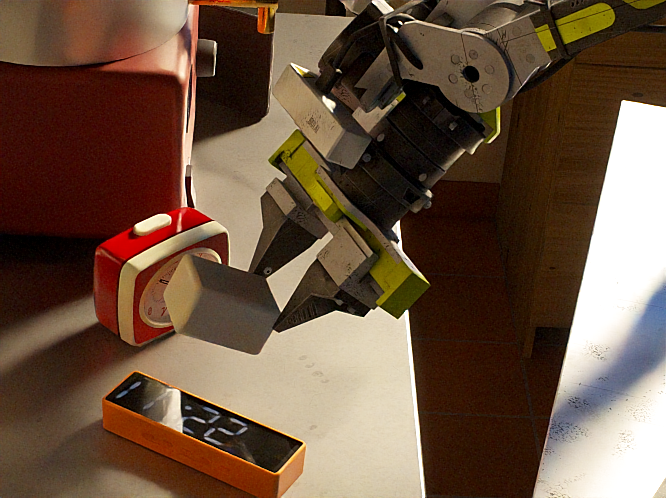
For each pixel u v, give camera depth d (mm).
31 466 1177
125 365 1281
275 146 1578
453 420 2679
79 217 1381
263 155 1562
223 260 1325
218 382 1272
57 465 1180
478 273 3039
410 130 1122
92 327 1319
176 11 1360
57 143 1341
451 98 1089
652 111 1668
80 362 1280
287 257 1192
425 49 1082
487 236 3146
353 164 1075
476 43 1060
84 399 1243
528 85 1114
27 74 1308
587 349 1322
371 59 1122
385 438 1231
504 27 1050
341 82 1146
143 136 1339
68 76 1310
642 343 1335
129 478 1174
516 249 2942
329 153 1062
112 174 1358
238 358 1299
